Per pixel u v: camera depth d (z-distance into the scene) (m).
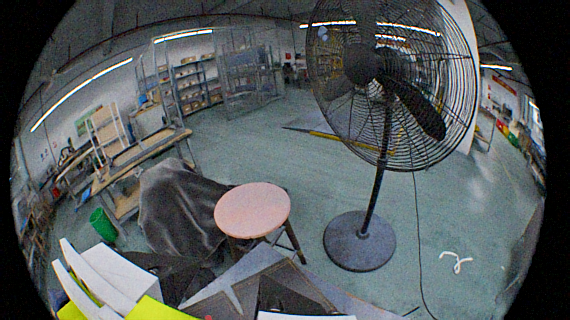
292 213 1.475
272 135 2.813
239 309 0.270
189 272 0.096
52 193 1.912
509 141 1.913
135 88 3.706
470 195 1.160
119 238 1.314
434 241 0.956
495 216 0.780
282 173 1.950
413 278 0.798
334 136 2.444
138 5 1.478
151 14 2.263
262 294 0.081
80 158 1.726
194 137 3.305
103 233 1.155
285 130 2.923
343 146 2.289
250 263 0.359
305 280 0.309
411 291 0.729
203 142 2.996
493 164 1.407
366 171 1.800
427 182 1.495
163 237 0.979
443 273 0.717
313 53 0.691
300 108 3.939
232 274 0.338
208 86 5.638
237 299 0.286
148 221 0.951
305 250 1.174
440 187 1.390
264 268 0.346
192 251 1.031
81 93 2.233
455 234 0.915
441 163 1.711
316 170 1.923
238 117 3.928
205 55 4.701
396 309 0.671
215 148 2.704
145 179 1.091
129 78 3.408
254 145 2.595
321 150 2.260
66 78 1.485
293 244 0.922
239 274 0.337
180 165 1.369
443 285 0.645
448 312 0.456
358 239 1.106
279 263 0.350
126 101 3.632
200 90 5.212
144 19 2.322
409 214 1.239
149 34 3.171
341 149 2.230
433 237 0.987
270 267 0.344
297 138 2.621
